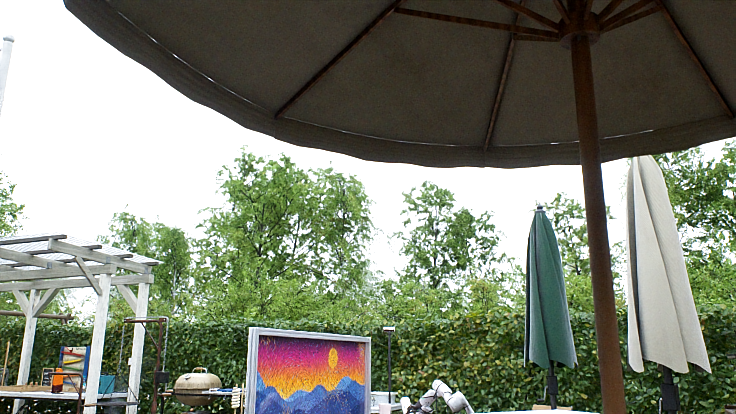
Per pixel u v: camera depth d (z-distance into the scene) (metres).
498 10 1.947
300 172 30.575
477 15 1.949
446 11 1.921
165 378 5.148
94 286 7.144
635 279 3.322
